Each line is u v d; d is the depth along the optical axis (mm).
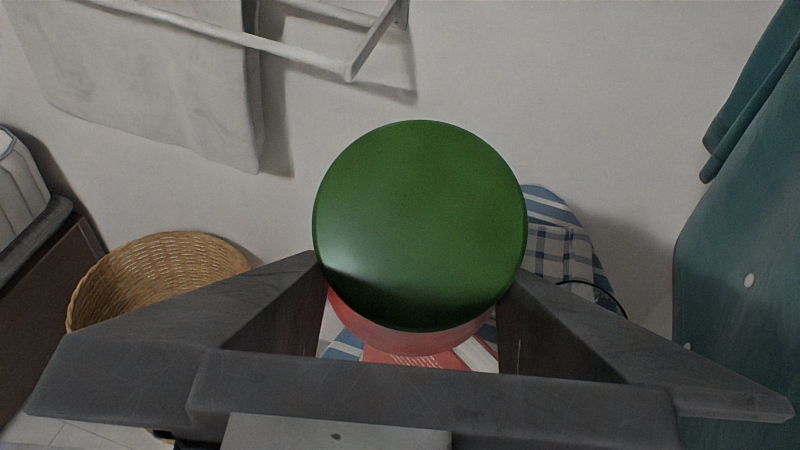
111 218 1391
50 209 1299
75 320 1123
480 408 60
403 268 138
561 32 687
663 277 928
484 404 60
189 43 769
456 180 141
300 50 623
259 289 103
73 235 1365
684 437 386
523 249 140
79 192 1350
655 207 831
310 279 132
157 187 1224
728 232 441
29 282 1275
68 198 1388
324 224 141
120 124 936
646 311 1001
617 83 711
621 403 61
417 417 59
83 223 1386
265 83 904
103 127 1131
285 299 105
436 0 709
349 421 58
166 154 1127
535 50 714
